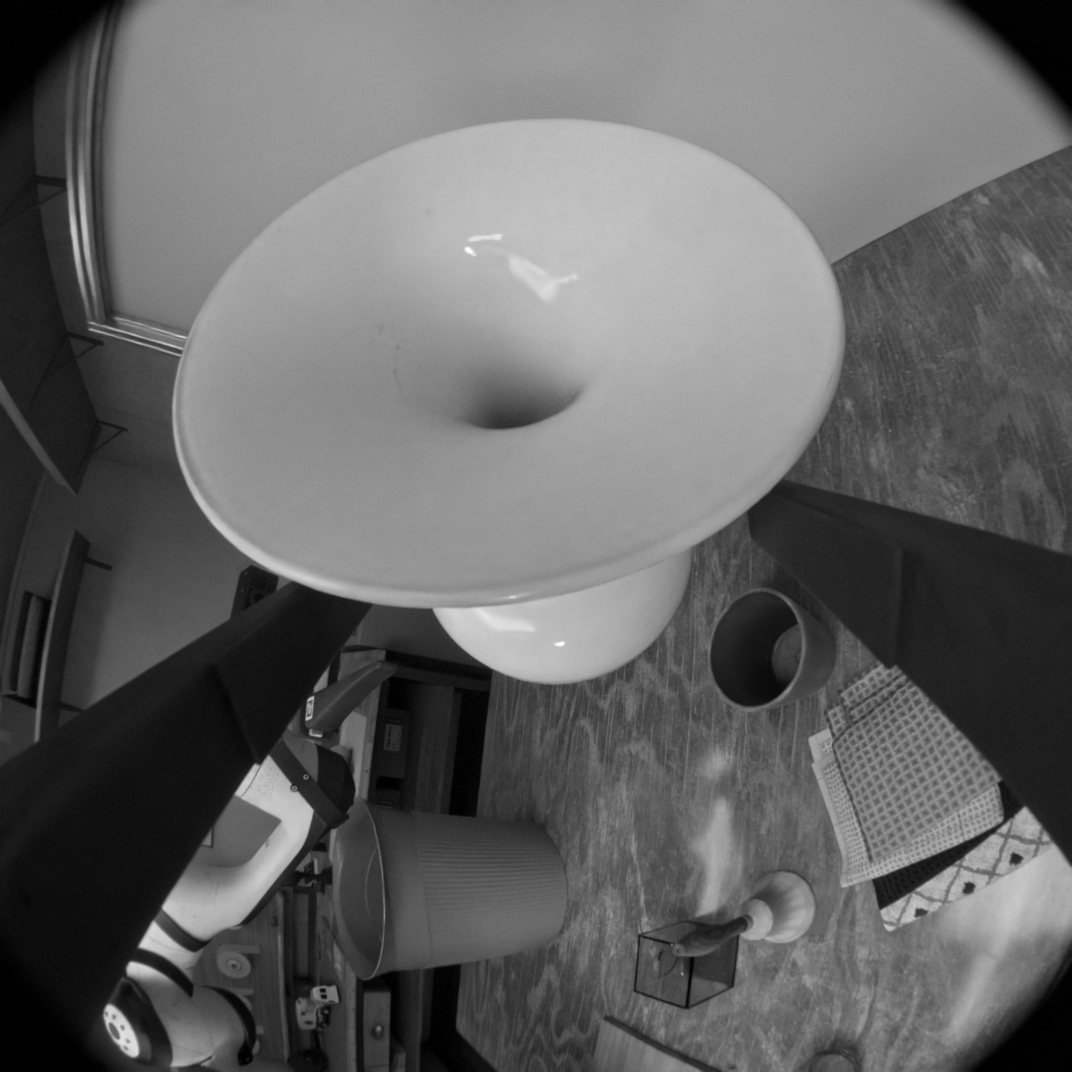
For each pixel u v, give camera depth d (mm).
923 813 285
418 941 510
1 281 560
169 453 1811
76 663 1659
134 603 1889
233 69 319
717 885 464
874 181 398
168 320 735
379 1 275
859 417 479
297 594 81
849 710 404
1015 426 318
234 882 417
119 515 1914
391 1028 1563
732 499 76
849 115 331
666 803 568
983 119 247
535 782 797
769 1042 312
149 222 514
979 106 235
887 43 227
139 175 427
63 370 1080
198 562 2105
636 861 572
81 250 492
